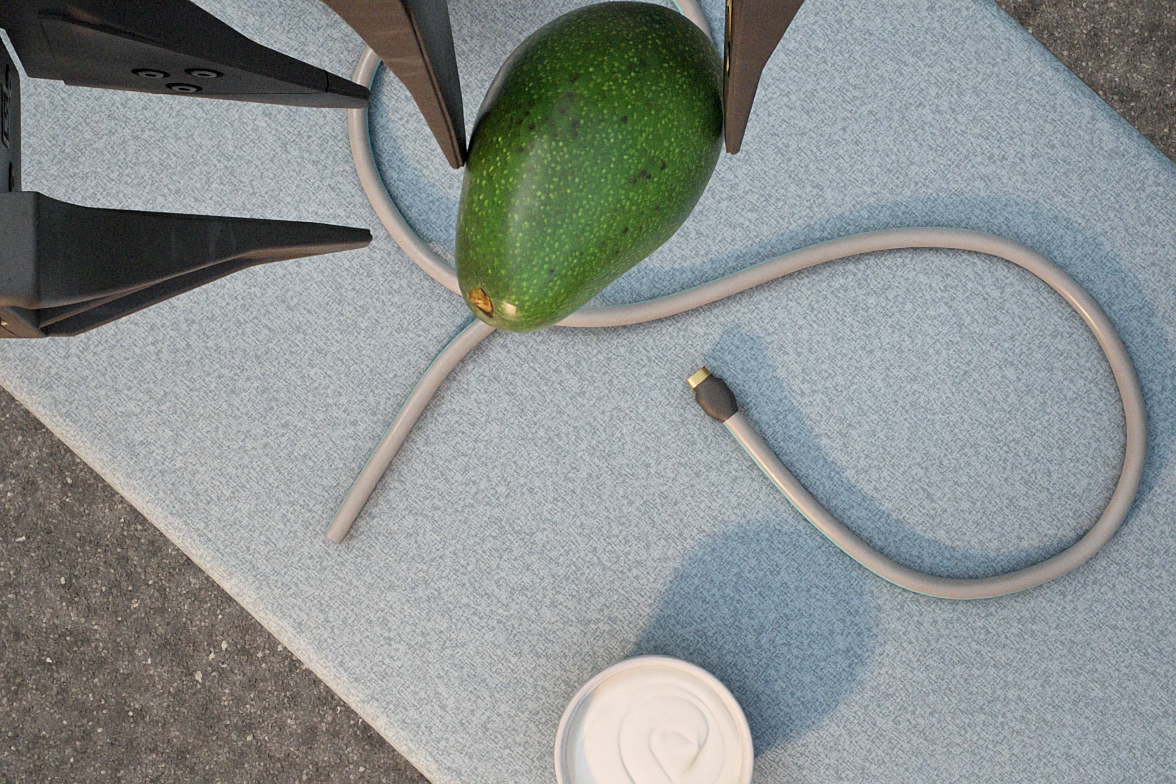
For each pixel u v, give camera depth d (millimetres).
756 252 776
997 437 774
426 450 772
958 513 773
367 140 770
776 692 769
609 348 774
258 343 773
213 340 773
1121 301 776
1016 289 776
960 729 769
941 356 775
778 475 764
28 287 361
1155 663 771
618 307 767
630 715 743
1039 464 774
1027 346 775
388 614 770
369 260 775
